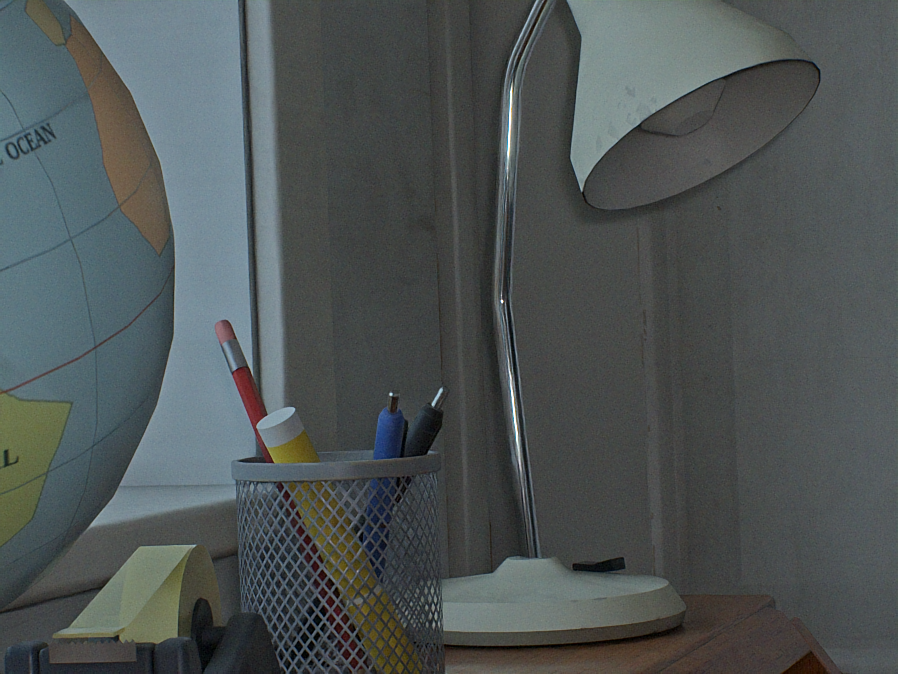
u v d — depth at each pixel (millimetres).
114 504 1035
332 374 1196
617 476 1431
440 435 1394
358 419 1270
